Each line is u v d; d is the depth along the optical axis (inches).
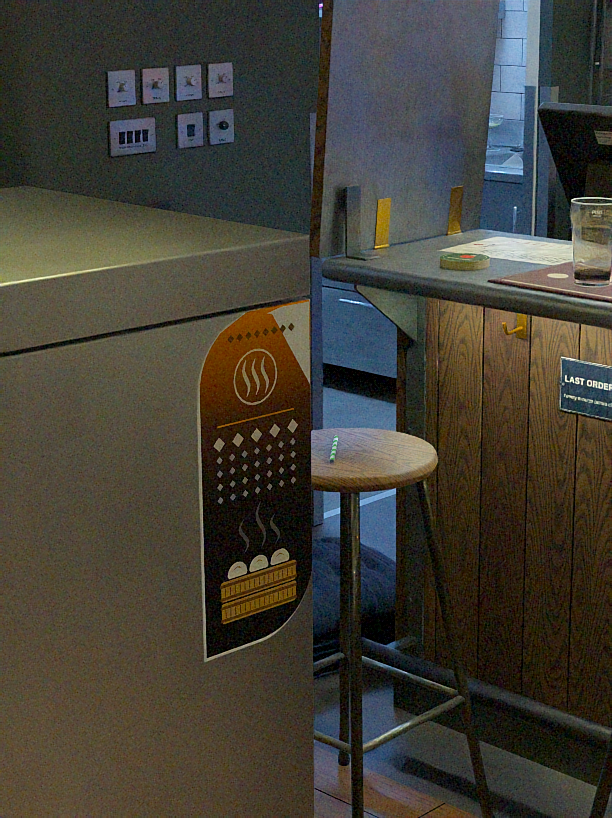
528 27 212.65
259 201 179.31
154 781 77.13
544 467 131.81
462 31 135.28
